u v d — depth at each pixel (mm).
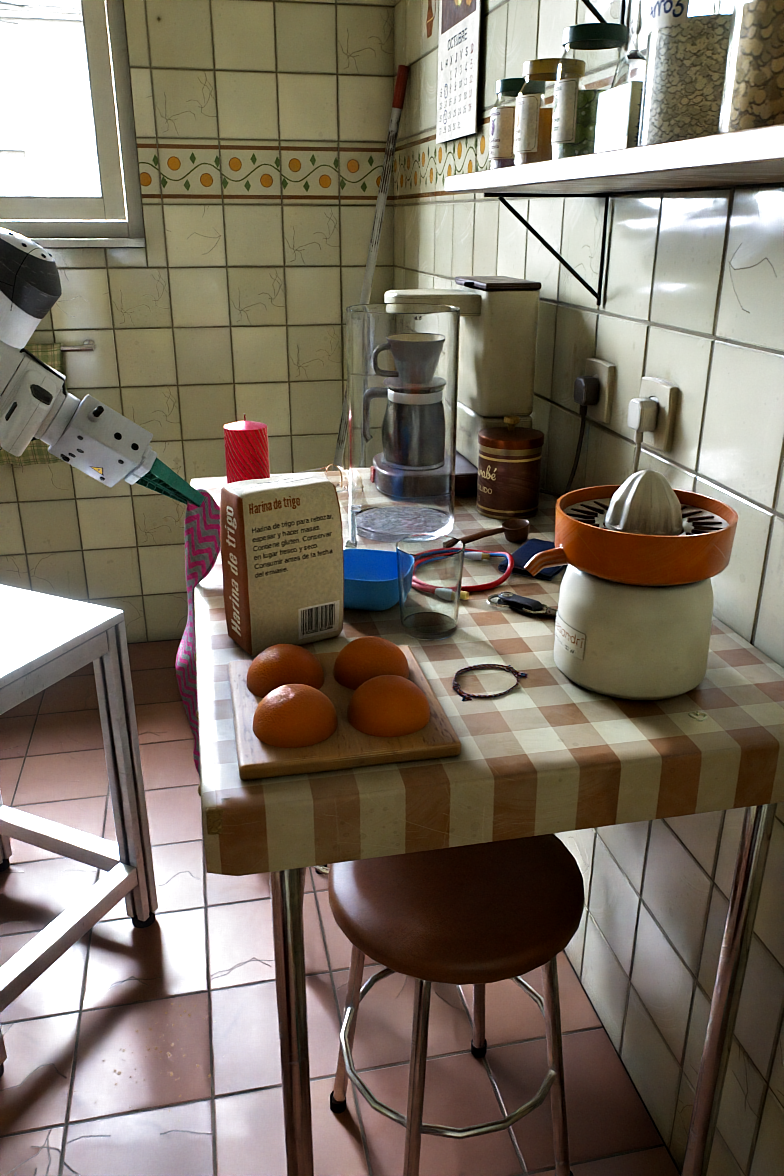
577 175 811
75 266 2307
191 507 1089
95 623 1377
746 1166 1044
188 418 2504
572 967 1541
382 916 991
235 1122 1274
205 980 1511
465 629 981
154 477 1057
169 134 2243
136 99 2202
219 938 1599
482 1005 1322
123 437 1007
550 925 985
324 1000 1473
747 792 782
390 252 2455
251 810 687
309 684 815
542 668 896
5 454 2378
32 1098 1308
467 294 1356
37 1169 1210
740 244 921
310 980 1512
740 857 884
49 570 2577
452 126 1799
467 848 1096
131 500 2555
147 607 2678
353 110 2309
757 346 909
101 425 995
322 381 2545
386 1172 1208
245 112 2261
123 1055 1376
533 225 1459
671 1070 1210
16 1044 1393
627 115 809
